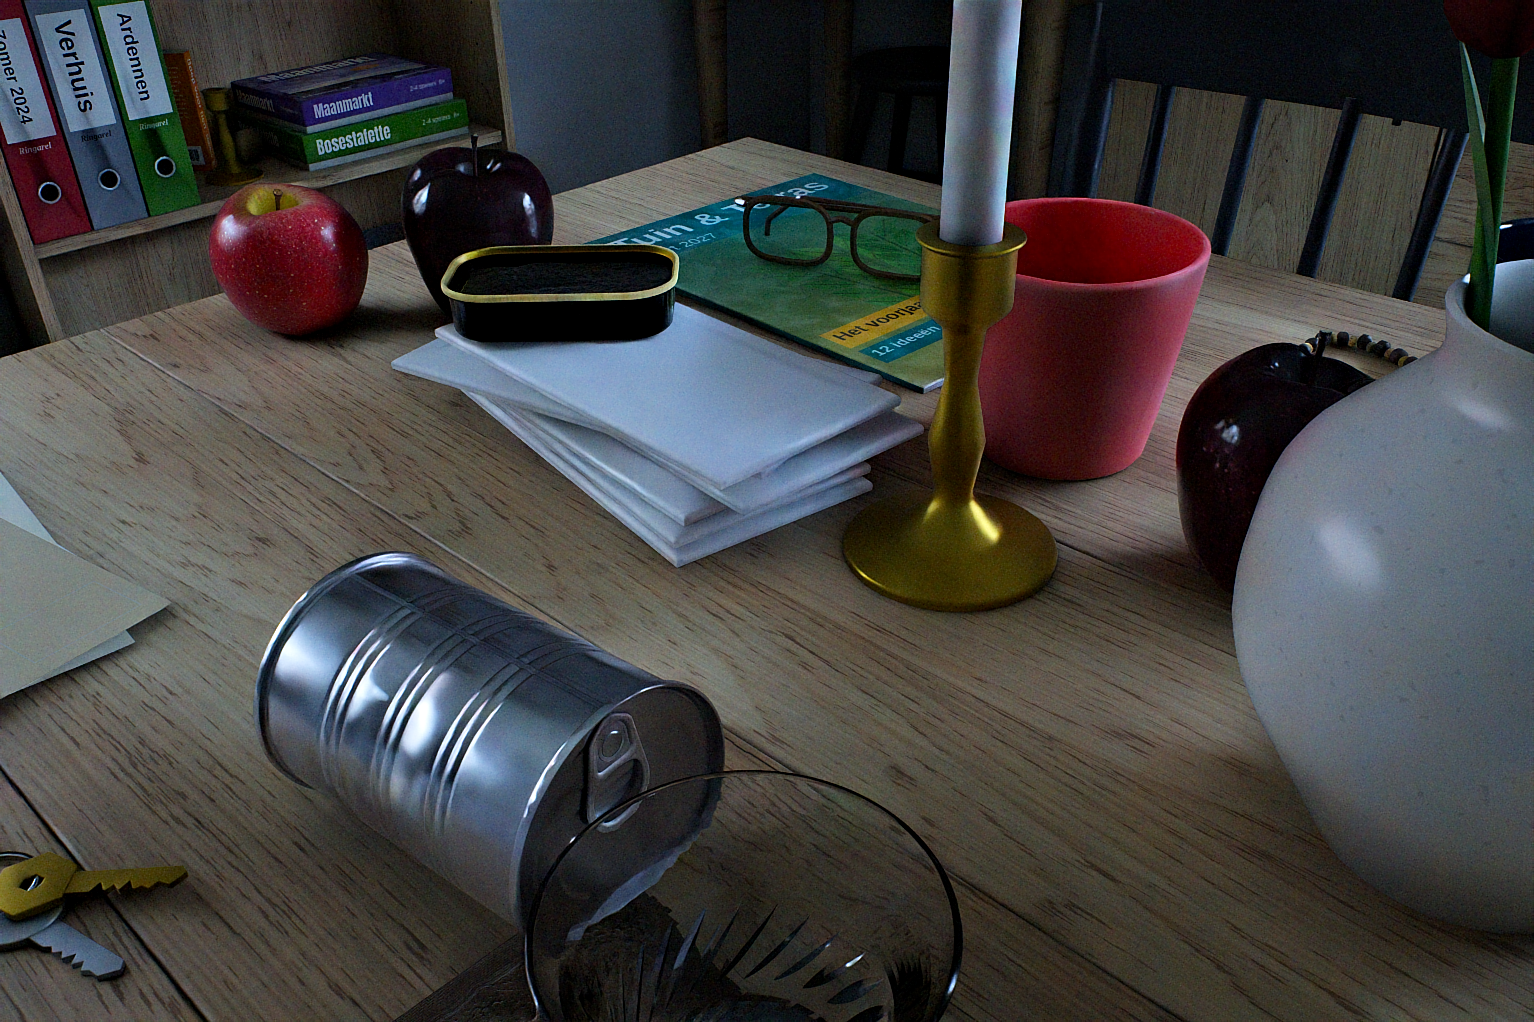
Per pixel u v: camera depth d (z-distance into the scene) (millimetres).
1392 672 302
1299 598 324
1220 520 457
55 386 657
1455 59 808
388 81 2072
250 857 383
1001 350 531
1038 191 2267
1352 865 368
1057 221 589
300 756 361
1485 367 298
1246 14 882
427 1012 334
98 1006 340
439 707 330
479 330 573
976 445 483
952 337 462
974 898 366
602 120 2742
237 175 1972
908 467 575
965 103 417
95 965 348
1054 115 2213
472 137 676
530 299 562
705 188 918
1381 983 340
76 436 611
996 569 491
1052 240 592
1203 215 2086
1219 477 449
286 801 403
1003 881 371
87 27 1701
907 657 459
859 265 754
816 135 3211
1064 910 362
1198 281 520
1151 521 534
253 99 2054
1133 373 526
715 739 361
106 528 541
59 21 1675
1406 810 313
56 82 1697
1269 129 1960
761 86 3045
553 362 563
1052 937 356
